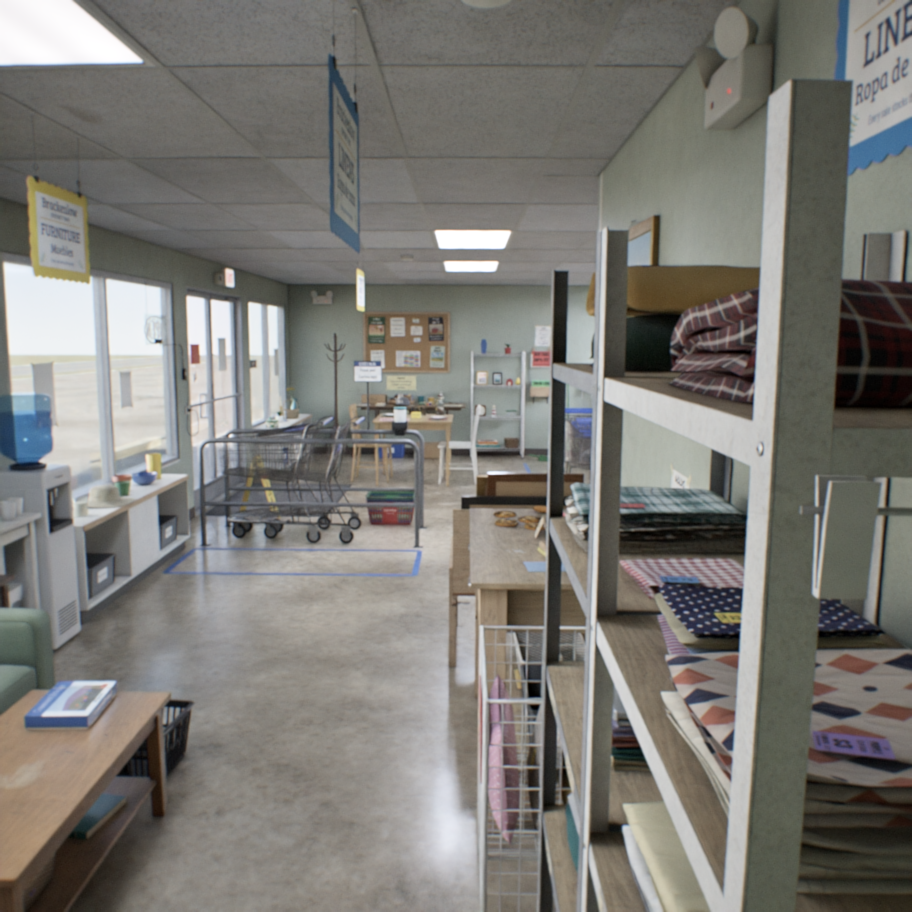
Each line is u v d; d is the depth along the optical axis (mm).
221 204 4835
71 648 4519
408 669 4277
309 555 6515
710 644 1016
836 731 750
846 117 497
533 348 11973
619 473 1243
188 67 2358
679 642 1091
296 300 11949
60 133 3130
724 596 1161
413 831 2859
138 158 3569
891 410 662
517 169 3806
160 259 6949
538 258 8005
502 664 2750
